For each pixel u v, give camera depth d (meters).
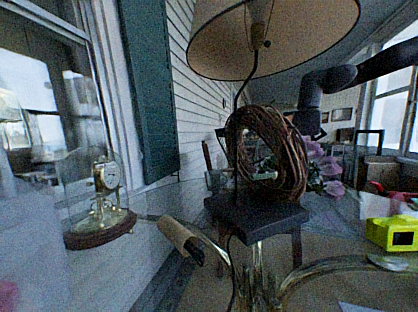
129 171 0.935
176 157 1.344
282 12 0.513
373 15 2.339
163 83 1.178
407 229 0.370
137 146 0.966
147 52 1.026
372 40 2.668
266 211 0.476
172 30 1.384
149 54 1.045
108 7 0.823
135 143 0.952
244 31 0.561
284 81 5.463
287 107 9.094
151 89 1.042
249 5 0.417
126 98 0.898
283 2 0.504
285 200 0.472
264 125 0.409
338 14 0.397
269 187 0.515
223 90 3.080
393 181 2.002
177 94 1.433
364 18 2.417
